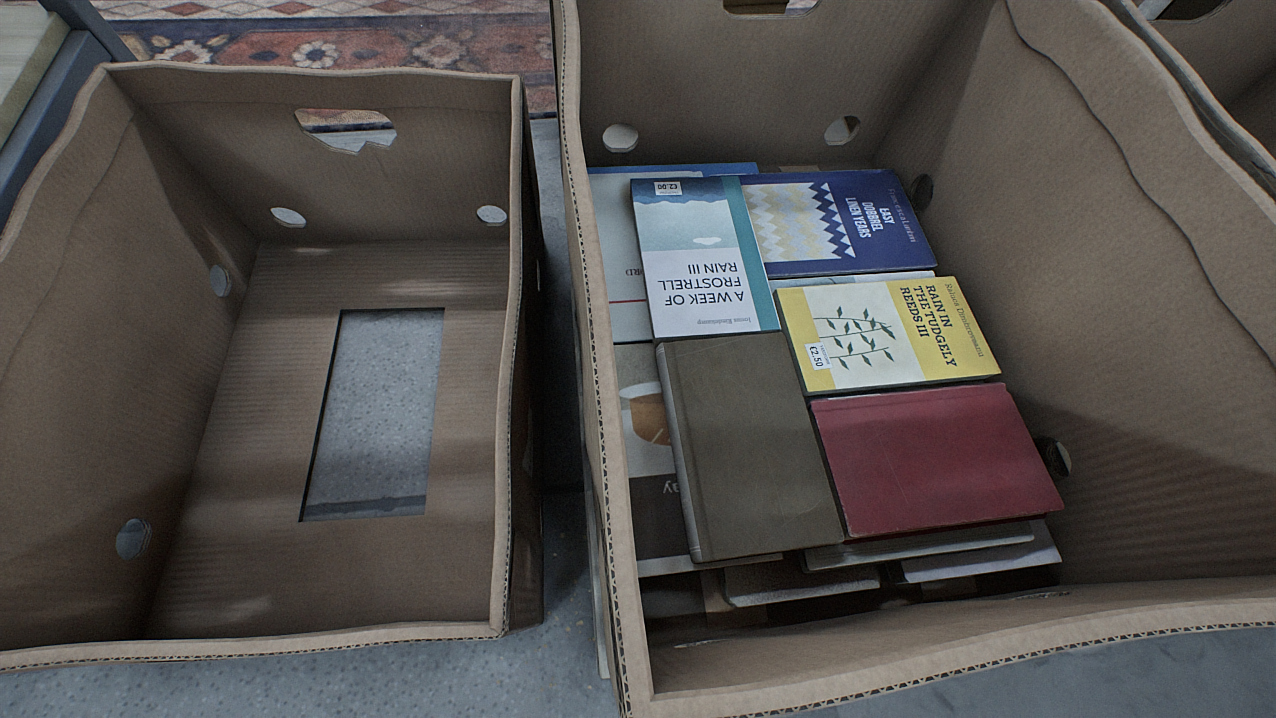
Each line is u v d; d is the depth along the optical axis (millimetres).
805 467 378
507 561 305
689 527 357
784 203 518
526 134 502
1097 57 352
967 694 514
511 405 350
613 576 173
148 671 472
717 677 179
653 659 281
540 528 485
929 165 521
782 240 497
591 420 240
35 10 525
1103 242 359
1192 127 302
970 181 468
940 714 505
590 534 417
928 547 380
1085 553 392
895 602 403
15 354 379
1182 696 528
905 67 507
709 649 286
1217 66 542
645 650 164
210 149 542
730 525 356
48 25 519
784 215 511
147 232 499
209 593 496
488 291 667
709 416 390
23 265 383
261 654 277
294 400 585
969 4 454
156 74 467
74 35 540
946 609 327
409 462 573
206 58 821
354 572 513
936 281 464
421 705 477
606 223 490
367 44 865
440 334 644
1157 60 326
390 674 485
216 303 588
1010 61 414
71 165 422
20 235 381
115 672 470
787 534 356
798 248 494
